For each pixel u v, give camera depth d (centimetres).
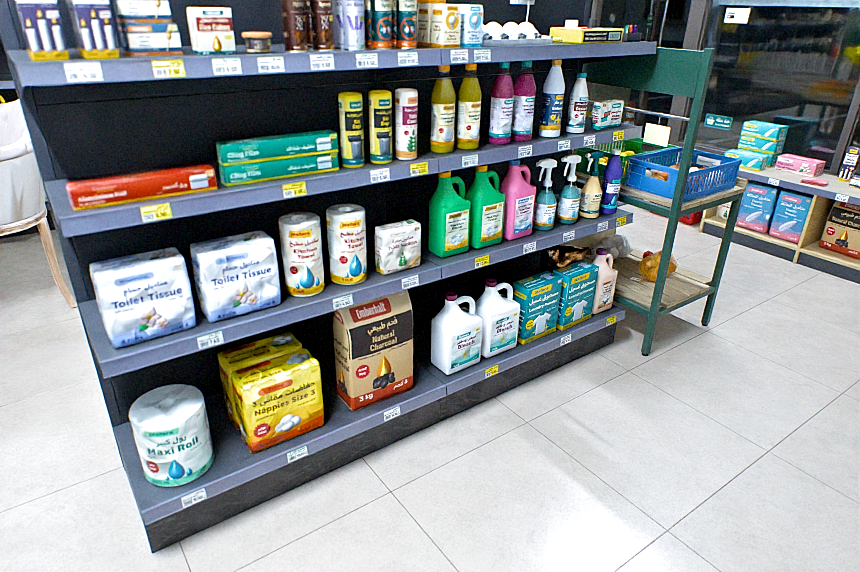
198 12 128.4
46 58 115.4
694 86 212.1
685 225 415.7
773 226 368.1
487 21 209.0
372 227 212.6
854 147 343.5
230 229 181.3
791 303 309.2
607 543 169.3
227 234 181.3
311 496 183.0
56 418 214.1
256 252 153.4
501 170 240.1
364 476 191.1
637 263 293.1
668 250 236.6
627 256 300.9
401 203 216.3
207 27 130.5
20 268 329.2
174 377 188.6
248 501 176.0
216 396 197.1
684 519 177.8
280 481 180.5
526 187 205.9
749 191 374.6
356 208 172.1
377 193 208.4
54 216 152.1
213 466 167.8
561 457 200.9
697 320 290.5
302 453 176.8
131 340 143.0
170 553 163.4
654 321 251.6
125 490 183.7
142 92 153.4
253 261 153.8
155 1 130.4
